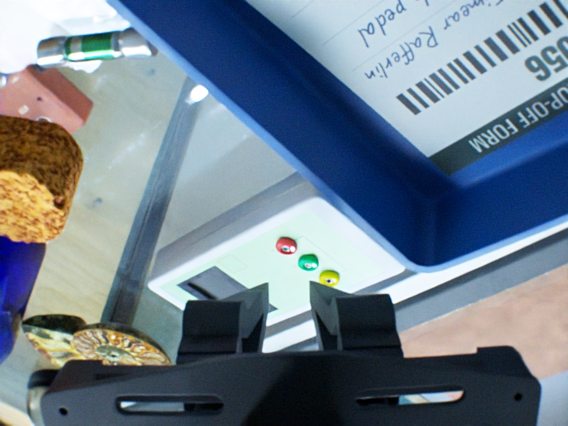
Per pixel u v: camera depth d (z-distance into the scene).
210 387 0.192
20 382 0.653
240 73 0.255
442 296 0.402
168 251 0.379
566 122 0.276
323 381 0.191
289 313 0.377
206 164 1.729
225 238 0.340
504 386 0.192
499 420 0.195
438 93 0.275
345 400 0.193
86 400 0.194
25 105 0.620
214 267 0.354
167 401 0.210
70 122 0.630
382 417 0.195
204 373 0.191
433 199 0.321
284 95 0.271
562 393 2.386
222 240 0.341
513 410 0.194
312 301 0.296
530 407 0.194
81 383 0.201
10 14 0.834
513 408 0.194
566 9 0.235
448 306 0.408
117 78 0.929
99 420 0.196
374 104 0.285
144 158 0.905
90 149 0.846
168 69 1.012
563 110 0.271
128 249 0.826
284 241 0.326
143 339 0.445
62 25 0.542
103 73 0.914
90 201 0.813
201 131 1.646
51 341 0.466
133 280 0.779
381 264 0.333
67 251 0.761
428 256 0.308
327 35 0.262
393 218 0.303
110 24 0.536
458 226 0.305
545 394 2.404
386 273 0.338
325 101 0.287
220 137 1.652
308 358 0.190
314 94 0.284
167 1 0.237
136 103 0.936
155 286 0.376
